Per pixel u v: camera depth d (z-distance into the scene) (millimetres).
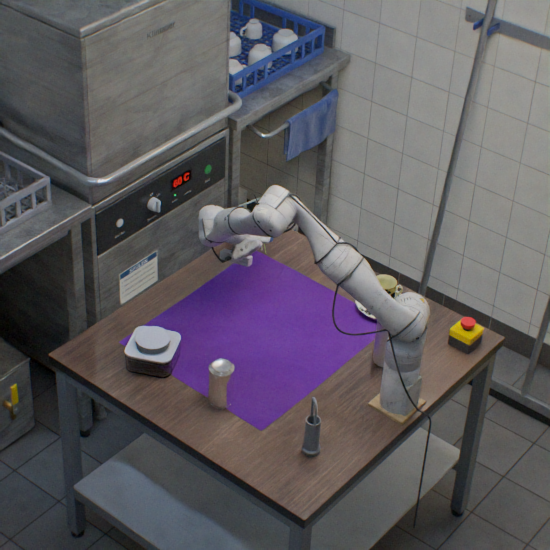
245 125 4057
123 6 3414
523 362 4526
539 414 4271
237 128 4027
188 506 3595
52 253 3857
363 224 4757
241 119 4024
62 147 3579
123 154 3652
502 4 3938
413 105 4344
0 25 3500
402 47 4260
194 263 3724
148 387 3286
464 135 4265
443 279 4628
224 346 3429
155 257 3989
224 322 3511
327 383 3331
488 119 4172
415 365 3149
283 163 4878
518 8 3908
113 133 3577
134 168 3618
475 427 3685
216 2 3711
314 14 4437
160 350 3295
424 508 3944
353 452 3132
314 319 3540
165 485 3655
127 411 3241
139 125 3657
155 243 3958
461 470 3809
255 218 2984
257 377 3335
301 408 3250
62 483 3956
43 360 4186
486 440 4199
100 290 3827
